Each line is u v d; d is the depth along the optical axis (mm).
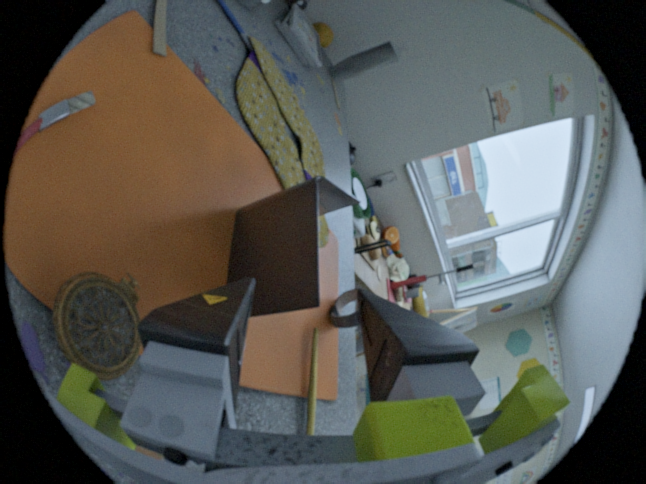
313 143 491
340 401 346
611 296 1242
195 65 249
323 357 334
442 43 793
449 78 911
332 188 270
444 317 3085
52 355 81
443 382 66
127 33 154
